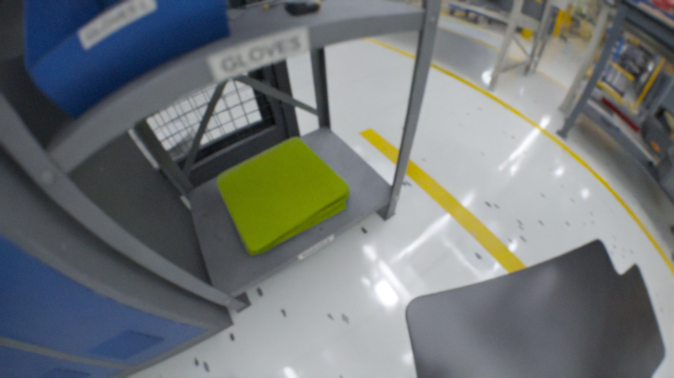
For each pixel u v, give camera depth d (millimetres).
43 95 127
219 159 791
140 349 298
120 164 343
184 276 332
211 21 173
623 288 457
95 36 97
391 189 648
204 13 160
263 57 200
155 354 351
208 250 539
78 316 161
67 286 135
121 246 217
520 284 559
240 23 253
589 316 444
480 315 521
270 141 896
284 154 663
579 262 567
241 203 558
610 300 450
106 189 267
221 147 833
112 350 240
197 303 408
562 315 473
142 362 340
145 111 162
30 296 92
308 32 210
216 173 831
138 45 139
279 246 548
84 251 167
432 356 470
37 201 107
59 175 119
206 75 180
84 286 156
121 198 308
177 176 601
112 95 152
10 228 63
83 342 184
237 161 859
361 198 632
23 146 75
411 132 462
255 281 501
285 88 753
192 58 171
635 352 287
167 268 296
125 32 118
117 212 279
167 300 308
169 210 519
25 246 81
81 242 167
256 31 206
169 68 164
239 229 516
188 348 470
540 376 379
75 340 169
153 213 418
